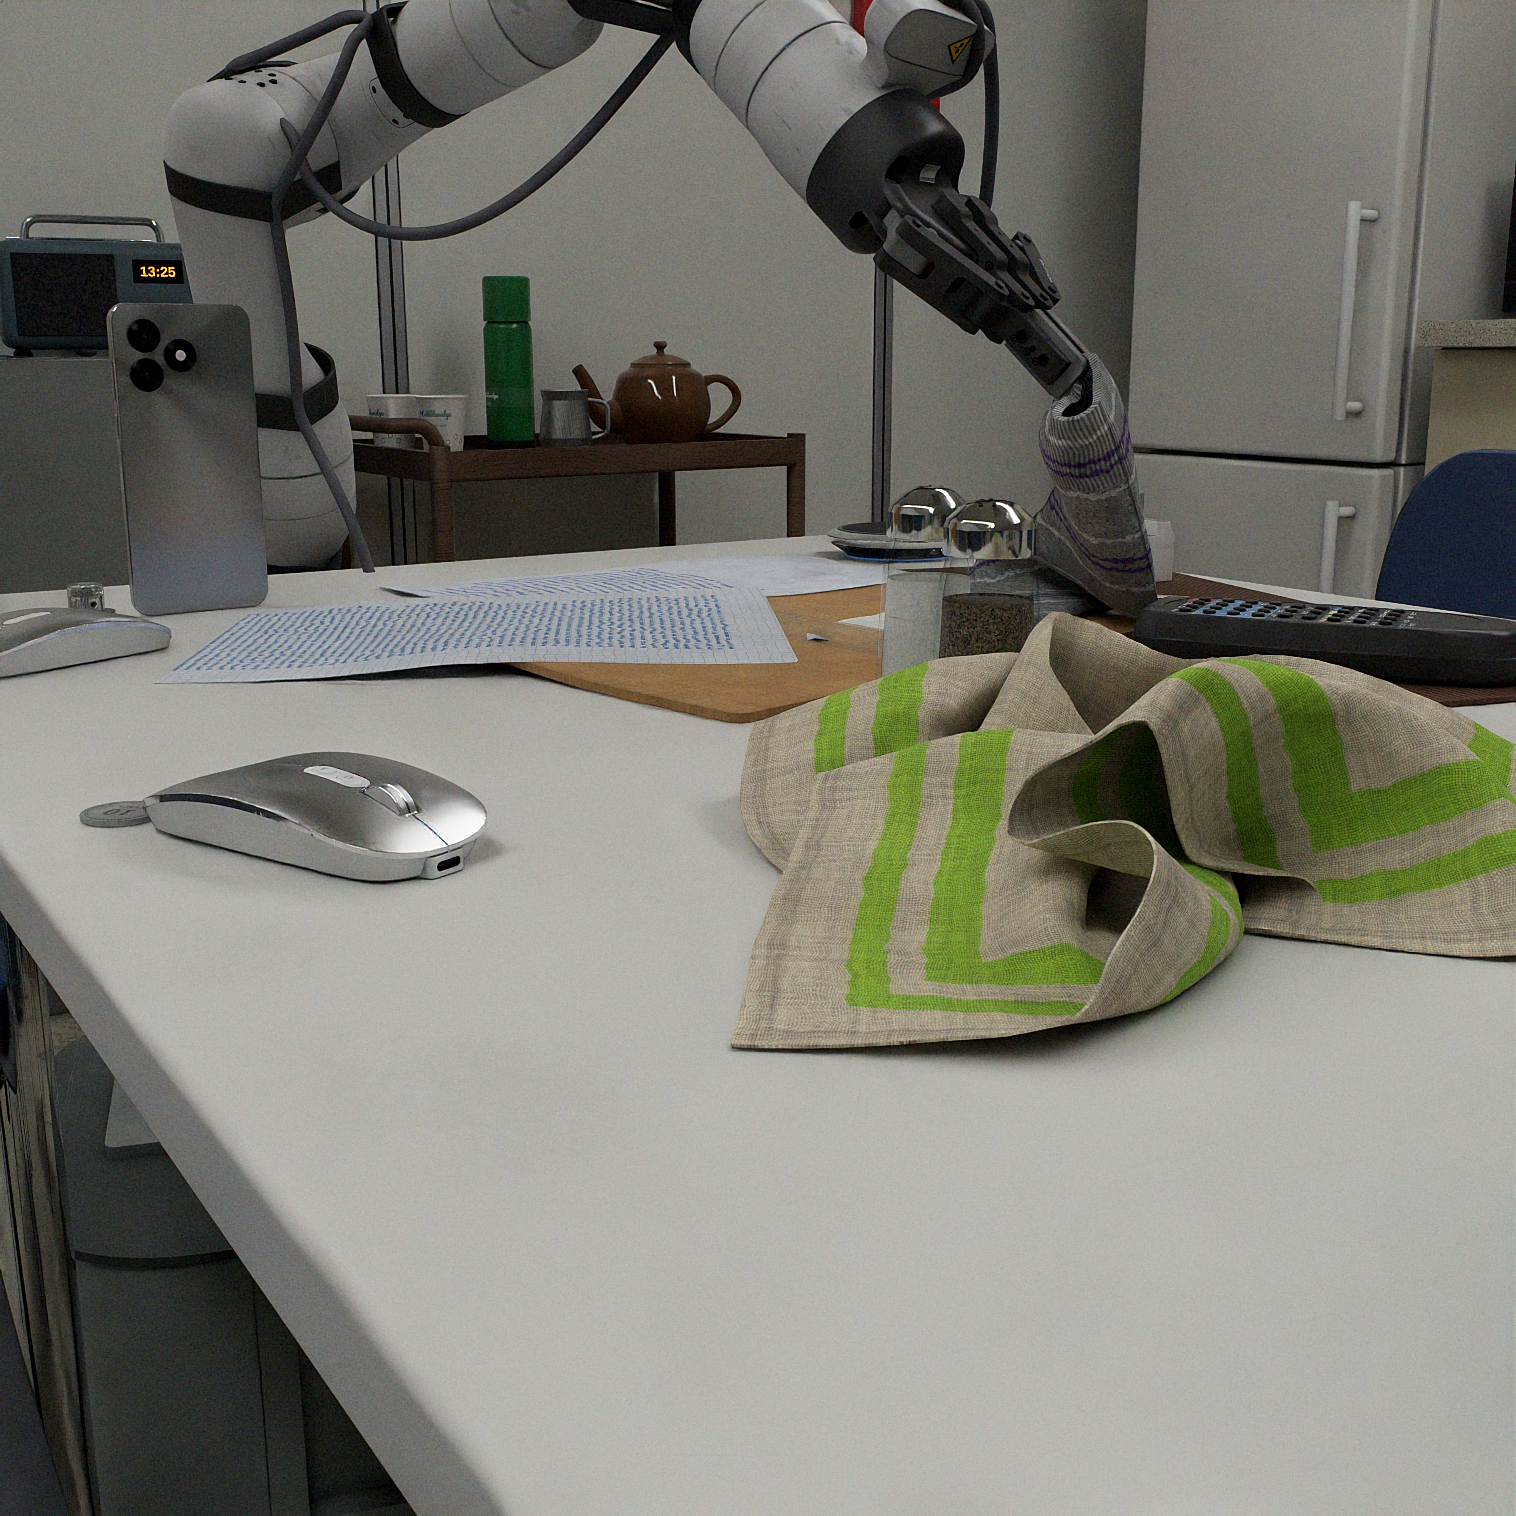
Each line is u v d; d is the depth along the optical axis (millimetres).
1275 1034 362
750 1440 228
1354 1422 231
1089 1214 287
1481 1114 324
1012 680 499
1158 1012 374
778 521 3251
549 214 2885
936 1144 312
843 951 407
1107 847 401
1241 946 415
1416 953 410
